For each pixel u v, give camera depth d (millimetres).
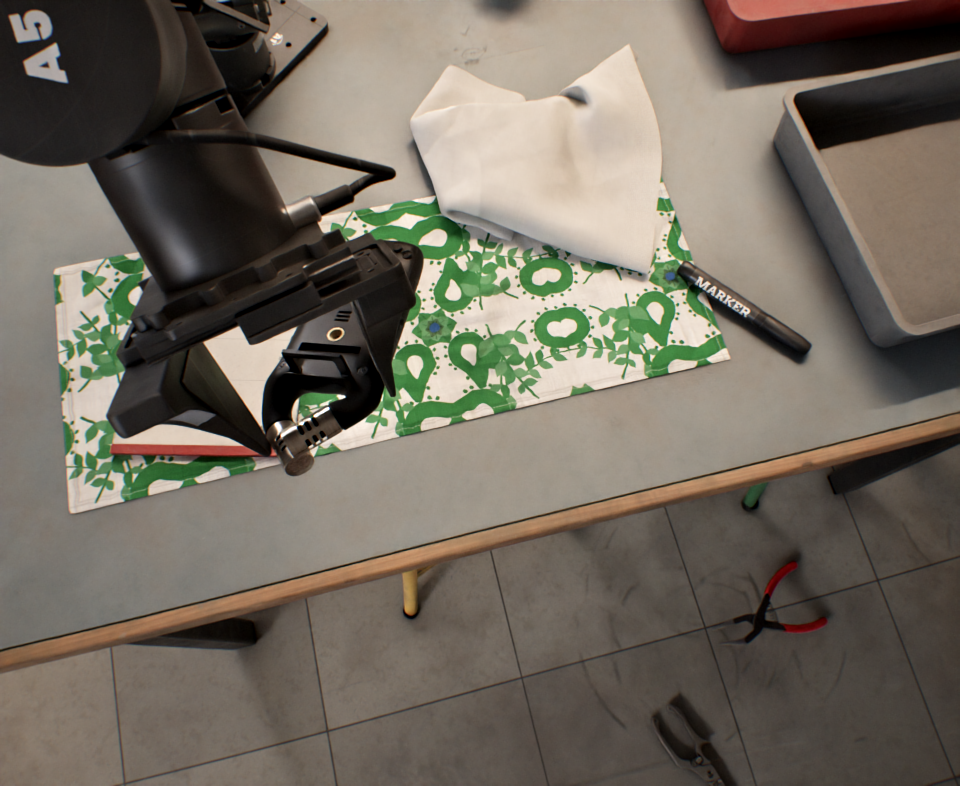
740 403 675
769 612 1306
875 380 687
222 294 271
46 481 633
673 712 1284
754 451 661
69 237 709
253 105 759
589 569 1368
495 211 699
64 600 601
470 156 710
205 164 267
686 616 1346
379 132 760
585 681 1305
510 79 787
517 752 1265
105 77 193
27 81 189
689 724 1275
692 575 1370
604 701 1295
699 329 697
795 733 1287
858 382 686
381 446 651
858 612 1358
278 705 1277
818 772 1268
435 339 686
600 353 686
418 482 642
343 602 1335
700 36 814
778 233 735
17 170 732
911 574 1383
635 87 773
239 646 1254
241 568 614
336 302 271
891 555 1394
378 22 806
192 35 265
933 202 750
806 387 682
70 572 609
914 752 1282
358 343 395
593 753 1268
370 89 777
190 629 985
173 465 639
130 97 196
